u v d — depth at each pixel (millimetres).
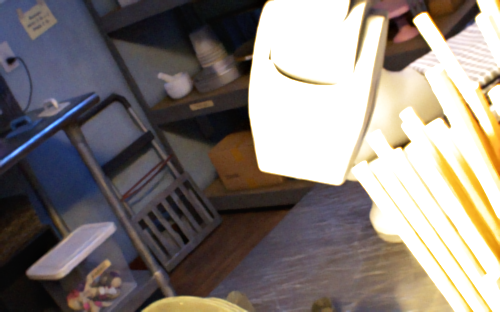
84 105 2691
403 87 809
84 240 2813
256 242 3320
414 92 808
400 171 234
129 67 3602
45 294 3082
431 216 236
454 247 238
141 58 3652
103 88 3496
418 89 809
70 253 2760
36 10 3296
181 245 3497
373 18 558
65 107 2726
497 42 222
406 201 240
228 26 5740
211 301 598
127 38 3609
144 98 3615
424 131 243
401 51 2645
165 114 3536
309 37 547
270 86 564
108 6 3552
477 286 242
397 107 801
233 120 3970
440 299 693
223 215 3747
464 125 195
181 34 3826
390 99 801
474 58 991
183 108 3442
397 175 254
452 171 266
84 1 3436
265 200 3457
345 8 541
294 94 561
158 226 3627
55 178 3291
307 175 584
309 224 953
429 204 235
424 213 256
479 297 246
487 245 233
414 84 811
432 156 242
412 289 728
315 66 555
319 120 561
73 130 2724
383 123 799
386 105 799
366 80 548
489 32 222
